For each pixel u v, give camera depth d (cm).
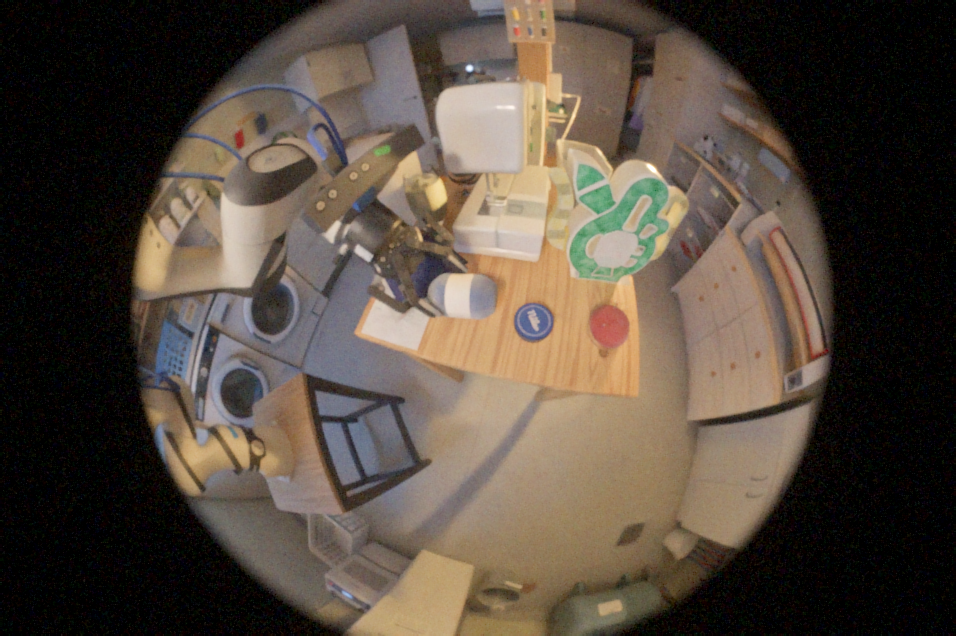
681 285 95.9
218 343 42.0
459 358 29.3
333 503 23.1
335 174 10.0
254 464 15.4
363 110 128.5
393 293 35.1
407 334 31.8
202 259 6.1
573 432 81.2
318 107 8.2
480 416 90.4
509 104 13.4
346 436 76.2
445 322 32.1
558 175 18.4
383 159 11.7
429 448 84.5
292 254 91.5
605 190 17.6
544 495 68.0
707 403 53.3
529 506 66.1
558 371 26.9
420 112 141.3
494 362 28.5
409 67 87.3
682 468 54.5
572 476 70.7
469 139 18.0
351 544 38.0
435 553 53.0
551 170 19.4
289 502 20.2
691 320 82.6
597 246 25.6
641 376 87.3
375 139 64.5
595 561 38.2
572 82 119.7
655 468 61.1
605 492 62.5
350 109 111.6
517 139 17.0
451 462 80.7
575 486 67.8
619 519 51.3
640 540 37.4
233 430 14.8
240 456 12.6
